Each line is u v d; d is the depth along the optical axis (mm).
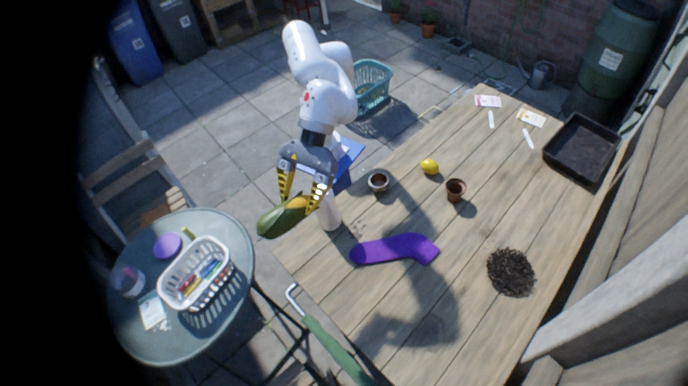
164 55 3194
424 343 739
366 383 711
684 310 274
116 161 1206
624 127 1913
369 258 874
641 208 698
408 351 726
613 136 1214
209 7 2991
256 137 2400
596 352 429
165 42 3009
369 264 871
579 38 2611
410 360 712
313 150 625
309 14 3799
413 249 896
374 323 767
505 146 1205
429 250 896
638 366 313
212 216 1101
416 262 879
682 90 917
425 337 748
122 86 2911
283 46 3390
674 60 1343
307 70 629
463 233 945
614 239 700
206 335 829
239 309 893
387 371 694
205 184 2076
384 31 3669
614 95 2308
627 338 362
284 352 1418
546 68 2889
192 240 1029
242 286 937
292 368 998
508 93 2887
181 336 818
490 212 999
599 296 445
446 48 3365
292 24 688
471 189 1059
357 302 800
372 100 2743
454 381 683
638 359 322
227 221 1090
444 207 1007
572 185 1084
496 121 1304
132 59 2651
